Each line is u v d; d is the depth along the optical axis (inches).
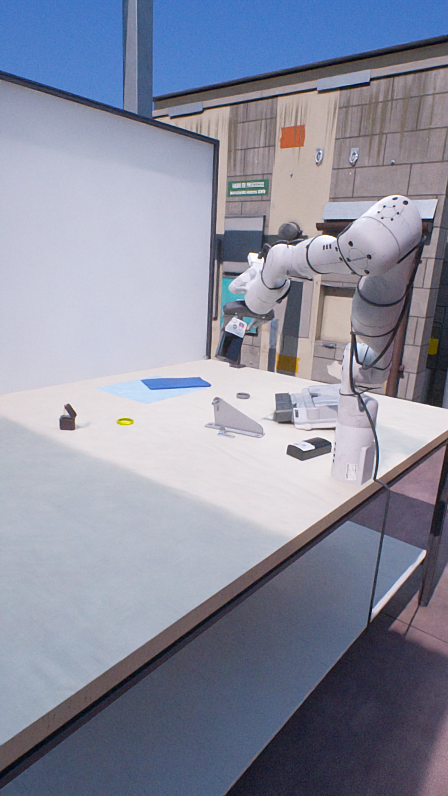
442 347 189.53
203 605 30.36
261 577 36.66
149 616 28.82
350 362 40.03
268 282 43.39
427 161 130.23
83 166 72.62
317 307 157.90
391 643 73.18
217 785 43.19
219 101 164.00
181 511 40.84
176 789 42.71
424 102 127.93
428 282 136.02
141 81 89.69
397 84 130.97
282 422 64.73
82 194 73.49
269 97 153.77
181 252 91.05
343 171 144.27
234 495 44.06
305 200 153.23
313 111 146.18
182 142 85.58
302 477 48.46
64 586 31.02
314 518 40.79
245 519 40.09
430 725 60.38
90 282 77.84
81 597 30.11
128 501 42.06
